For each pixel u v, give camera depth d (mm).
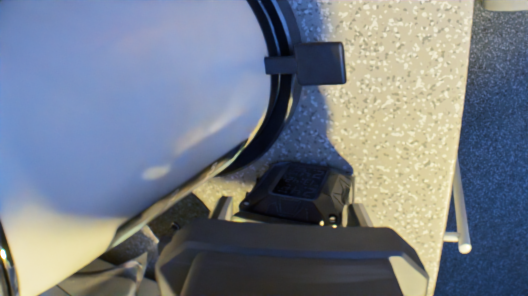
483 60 1159
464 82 264
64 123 107
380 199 280
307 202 228
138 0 167
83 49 126
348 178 269
